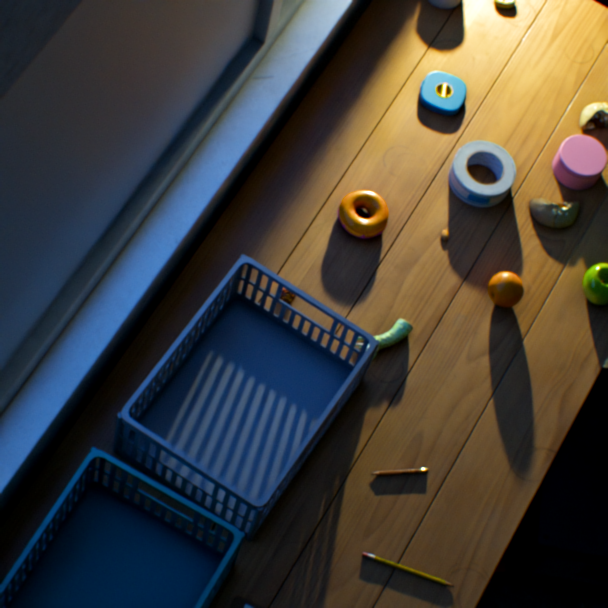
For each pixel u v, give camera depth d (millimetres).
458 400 3150
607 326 3271
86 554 2903
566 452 3691
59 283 2856
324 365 3135
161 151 3005
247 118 3122
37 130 4208
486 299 3258
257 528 2951
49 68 4296
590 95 3517
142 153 3055
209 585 2740
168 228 2991
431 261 3278
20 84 4261
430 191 3350
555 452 3132
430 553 3004
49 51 4319
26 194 4121
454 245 3302
